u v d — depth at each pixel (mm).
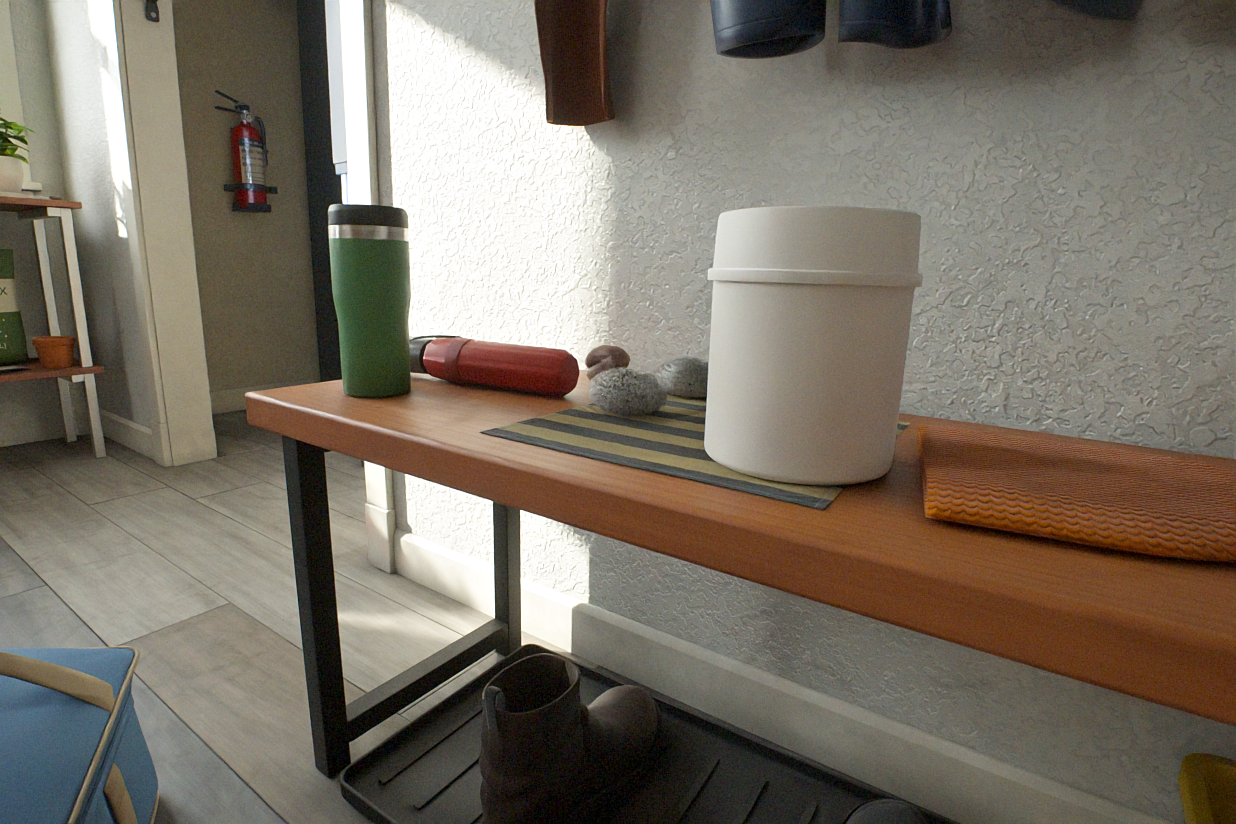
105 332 1955
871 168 631
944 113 587
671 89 739
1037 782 628
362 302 594
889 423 393
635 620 905
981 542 313
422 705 846
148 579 1152
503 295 947
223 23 2272
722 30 569
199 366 1823
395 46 993
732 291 393
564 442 475
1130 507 323
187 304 1772
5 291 1746
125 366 1900
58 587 1109
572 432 506
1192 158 492
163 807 664
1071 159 538
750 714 808
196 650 945
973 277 596
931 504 334
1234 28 465
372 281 591
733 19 552
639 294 811
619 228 812
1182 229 503
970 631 277
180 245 1735
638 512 372
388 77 1014
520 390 665
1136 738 578
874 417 381
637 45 755
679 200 757
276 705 833
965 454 415
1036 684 621
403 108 1005
